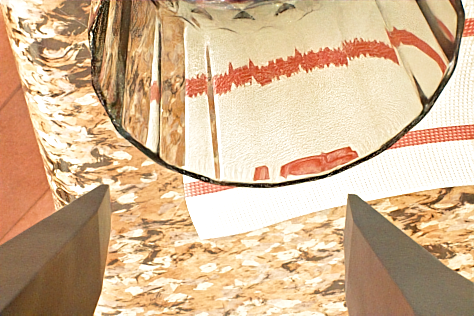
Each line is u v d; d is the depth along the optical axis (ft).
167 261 1.566
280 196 1.508
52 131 1.423
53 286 0.649
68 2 1.294
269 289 1.623
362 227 0.705
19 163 5.358
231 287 1.612
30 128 5.237
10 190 5.455
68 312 0.685
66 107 1.388
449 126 1.465
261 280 1.610
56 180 1.489
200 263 1.576
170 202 1.499
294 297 1.639
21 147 5.300
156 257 1.559
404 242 0.682
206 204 1.502
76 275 0.691
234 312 1.645
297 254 1.585
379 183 1.511
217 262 1.578
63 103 1.385
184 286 1.601
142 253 1.552
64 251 0.661
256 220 1.527
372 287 0.675
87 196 0.744
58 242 0.663
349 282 0.737
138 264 1.564
